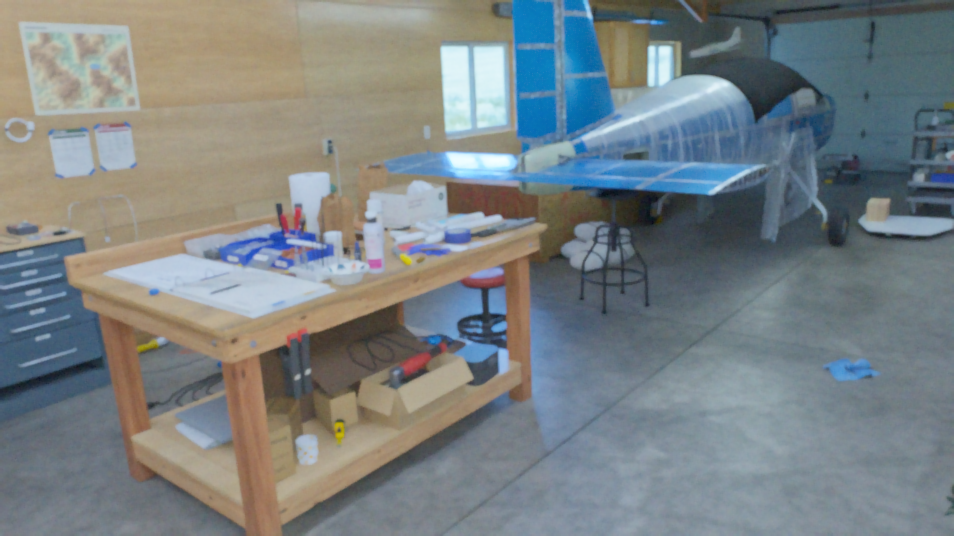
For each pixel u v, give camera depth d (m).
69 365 3.945
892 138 10.149
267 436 2.440
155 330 2.544
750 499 2.742
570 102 4.384
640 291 5.367
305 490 2.601
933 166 7.660
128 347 2.960
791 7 10.650
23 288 3.720
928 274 5.435
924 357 3.950
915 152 7.266
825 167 10.794
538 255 6.240
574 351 4.278
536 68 4.108
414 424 3.018
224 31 4.913
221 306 2.411
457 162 4.622
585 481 2.917
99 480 3.106
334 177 5.807
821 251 6.236
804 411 3.409
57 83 4.148
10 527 2.796
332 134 5.737
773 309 4.835
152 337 4.787
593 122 4.603
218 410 3.076
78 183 4.307
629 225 7.451
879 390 3.585
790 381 3.735
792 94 6.268
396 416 2.944
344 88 5.772
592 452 3.136
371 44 5.931
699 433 3.253
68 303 3.900
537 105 4.160
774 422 3.319
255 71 5.136
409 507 2.799
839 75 10.398
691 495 2.786
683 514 2.670
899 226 6.664
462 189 6.634
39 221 4.169
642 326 4.637
